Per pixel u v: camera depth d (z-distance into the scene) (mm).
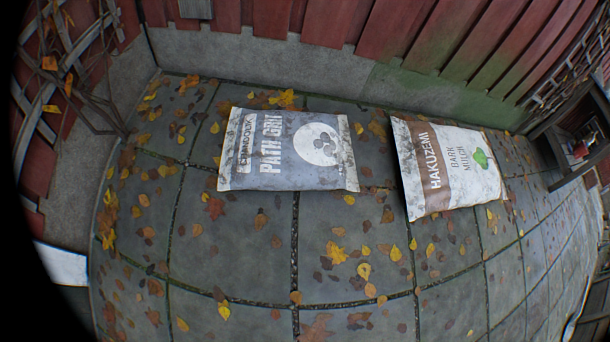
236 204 433
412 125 717
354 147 668
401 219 549
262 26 525
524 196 782
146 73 494
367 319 325
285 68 672
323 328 285
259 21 510
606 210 1400
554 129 1002
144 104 464
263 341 216
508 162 913
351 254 444
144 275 183
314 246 433
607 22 290
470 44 597
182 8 400
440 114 941
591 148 1152
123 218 239
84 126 187
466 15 508
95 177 216
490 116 988
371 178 614
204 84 619
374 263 442
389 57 649
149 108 467
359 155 655
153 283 185
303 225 461
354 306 348
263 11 486
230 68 643
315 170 492
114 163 302
